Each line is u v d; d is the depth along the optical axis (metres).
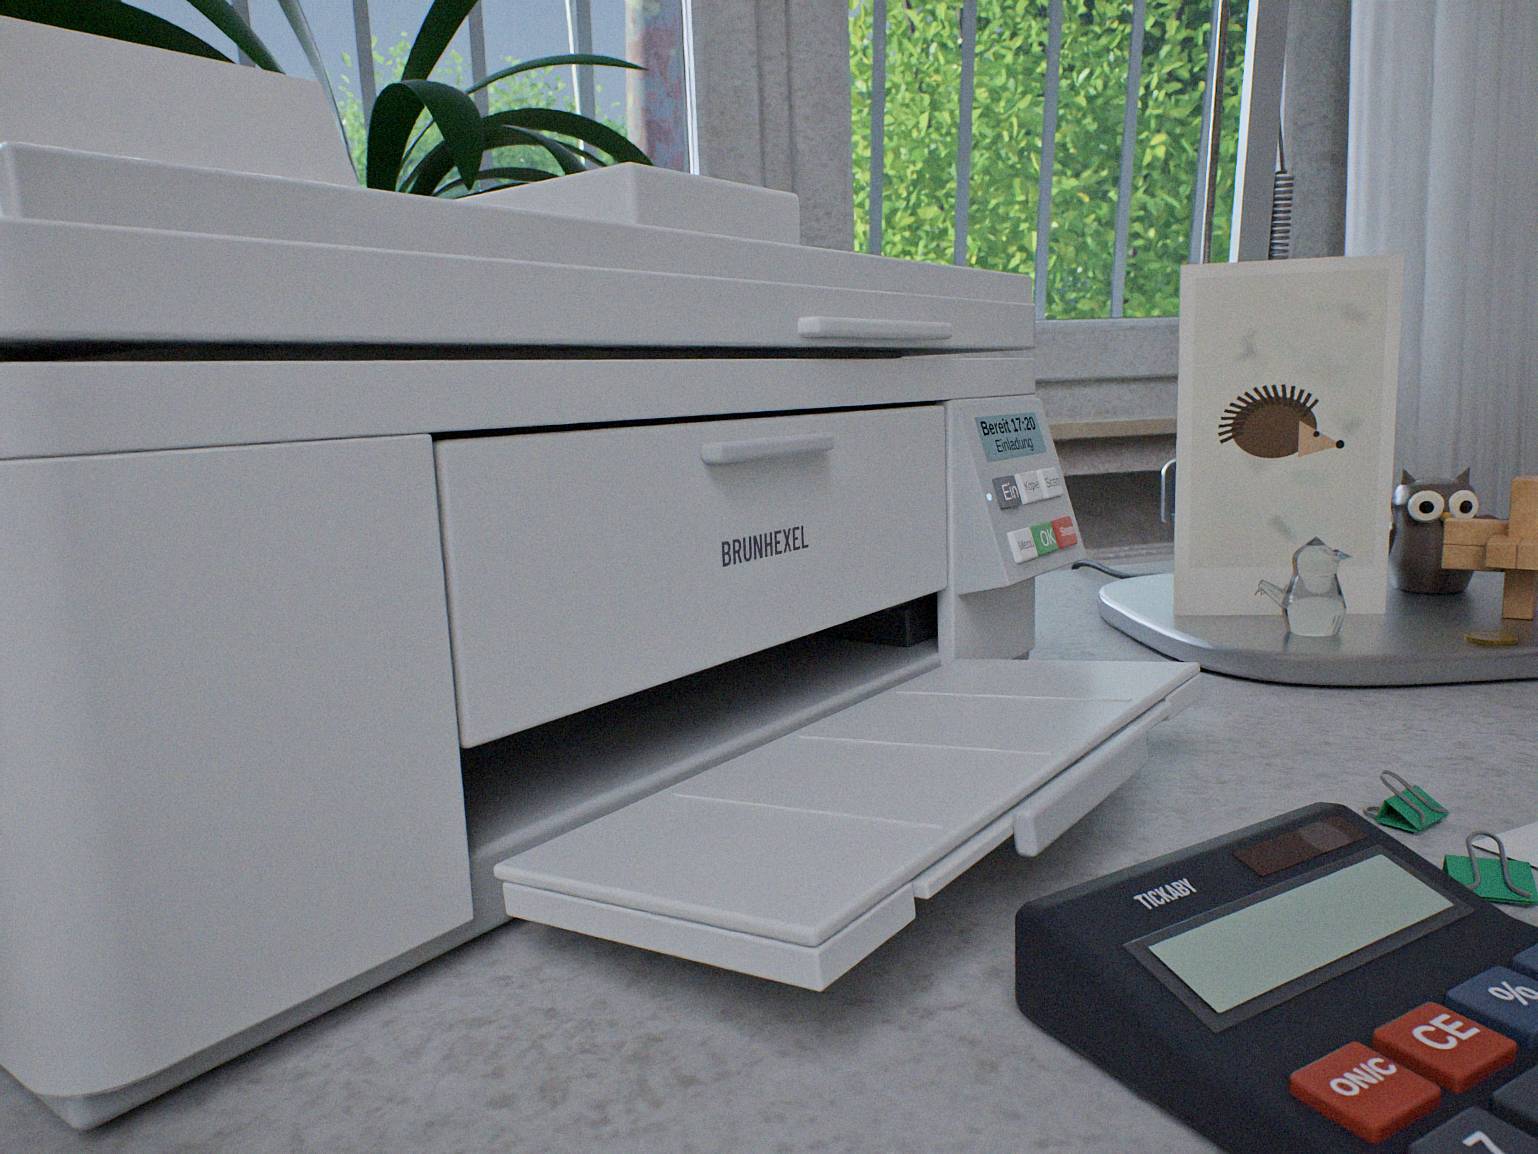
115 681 0.201
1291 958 0.224
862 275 0.385
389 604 0.245
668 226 0.317
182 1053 0.216
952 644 0.457
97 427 0.196
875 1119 0.210
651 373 0.305
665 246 0.307
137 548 0.203
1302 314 0.530
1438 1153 0.170
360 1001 0.258
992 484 0.449
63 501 0.193
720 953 0.225
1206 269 0.532
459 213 0.253
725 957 0.224
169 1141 0.211
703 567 0.330
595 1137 0.208
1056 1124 0.206
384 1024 0.248
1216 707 0.459
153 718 0.207
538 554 0.279
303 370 0.225
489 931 0.290
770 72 1.469
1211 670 0.512
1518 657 0.471
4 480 0.188
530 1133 0.210
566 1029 0.244
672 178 0.317
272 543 0.223
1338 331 0.529
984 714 0.355
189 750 0.213
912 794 0.283
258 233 0.217
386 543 0.243
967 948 0.272
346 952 0.243
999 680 0.402
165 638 0.208
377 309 0.238
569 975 0.266
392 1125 0.213
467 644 0.264
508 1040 0.240
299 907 0.233
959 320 0.441
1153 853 0.322
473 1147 0.206
